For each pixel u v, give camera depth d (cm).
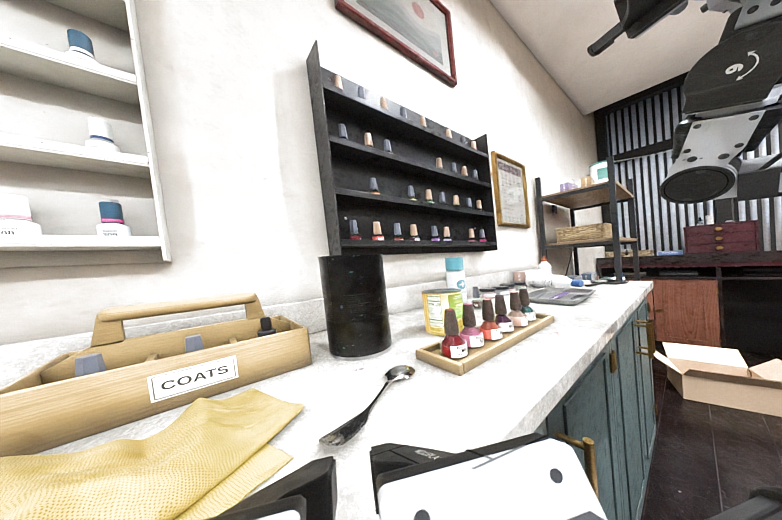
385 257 64.7
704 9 20.1
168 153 38.3
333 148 52.4
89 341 30.7
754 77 20.7
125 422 21.9
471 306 34.4
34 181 29.9
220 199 42.3
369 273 34.2
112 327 25.9
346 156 56.7
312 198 52.7
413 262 71.2
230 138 43.6
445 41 84.4
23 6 29.9
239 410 22.6
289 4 51.3
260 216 46.2
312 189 52.8
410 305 65.9
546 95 148.4
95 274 33.1
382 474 5.1
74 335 30.1
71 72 29.4
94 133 30.9
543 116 143.7
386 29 67.4
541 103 142.5
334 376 29.1
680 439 99.1
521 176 119.2
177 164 38.9
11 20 29.4
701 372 116.0
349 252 57.3
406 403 22.6
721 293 158.6
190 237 39.5
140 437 20.1
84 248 30.3
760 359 161.4
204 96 41.5
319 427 20.0
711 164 26.0
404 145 70.0
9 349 27.1
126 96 33.8
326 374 29.8
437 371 28.7
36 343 28.2
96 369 22.6
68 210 31.5
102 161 30.2
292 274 49.4
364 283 33.7
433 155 78.0
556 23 120.0
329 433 18.3
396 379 26.4
